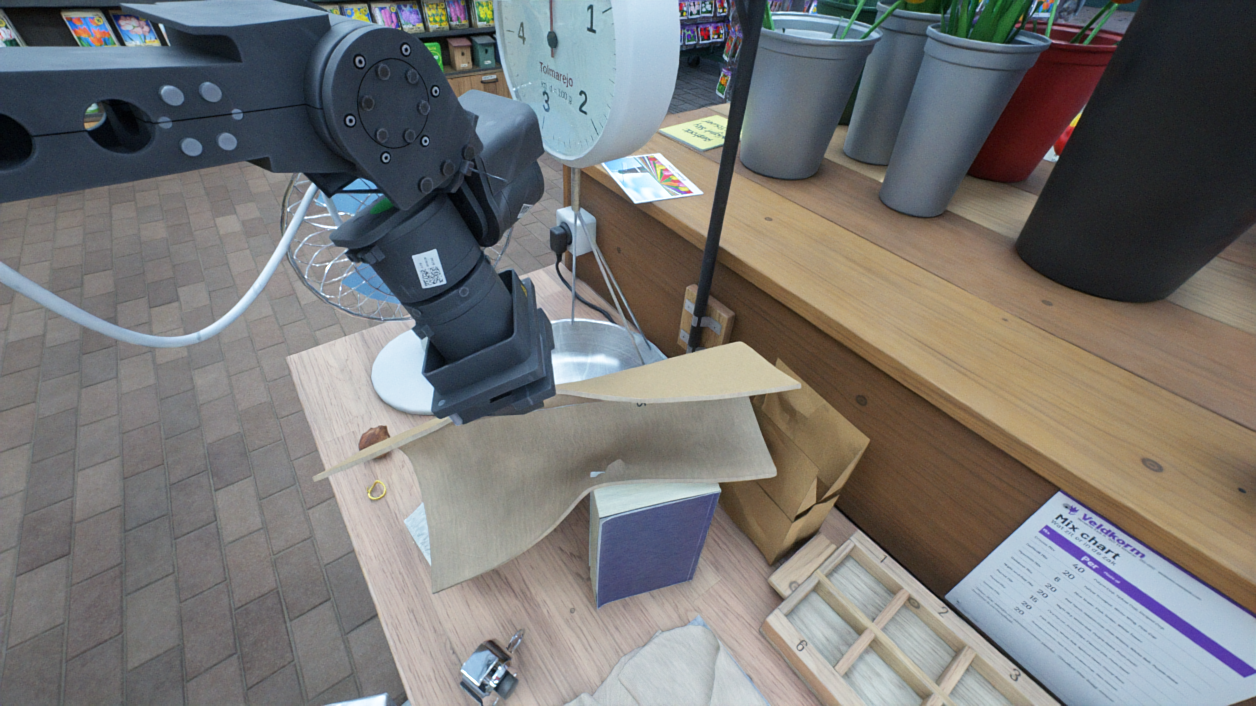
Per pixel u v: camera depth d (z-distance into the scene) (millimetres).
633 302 875
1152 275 560
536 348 314
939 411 494
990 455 468
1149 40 493
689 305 723
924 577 580
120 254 2515
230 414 1823
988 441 465
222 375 1959
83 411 1804
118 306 2228
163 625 1317
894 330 532
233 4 199
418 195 246
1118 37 757
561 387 485
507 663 469
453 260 286
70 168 154
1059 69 711
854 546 587
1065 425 445
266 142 195
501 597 552
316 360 804
